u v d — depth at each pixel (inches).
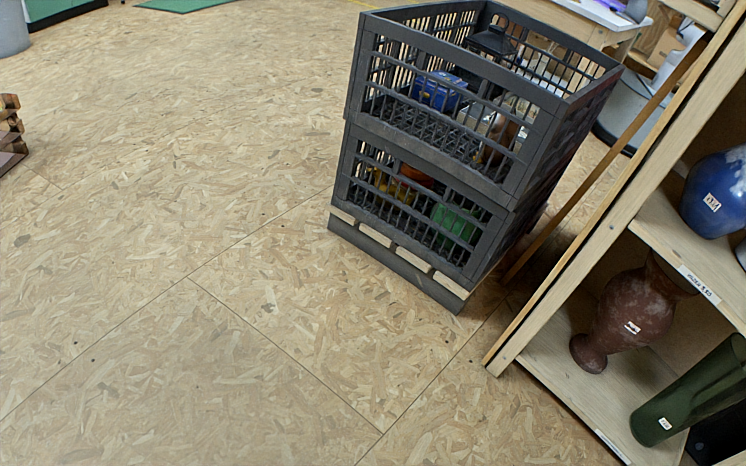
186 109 52.04
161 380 35.45
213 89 54.54
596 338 28.82
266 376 35.47
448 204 29.30
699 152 18.60
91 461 33.04
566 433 33.55
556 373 31.18
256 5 74.15
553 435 33.49
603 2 35.77
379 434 33.59
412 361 35.99
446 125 29.18
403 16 23.01
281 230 41.76
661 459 28.39
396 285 39.10
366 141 29.86
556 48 48.68
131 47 63.62
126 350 36.58
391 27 20.73
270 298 38.40
